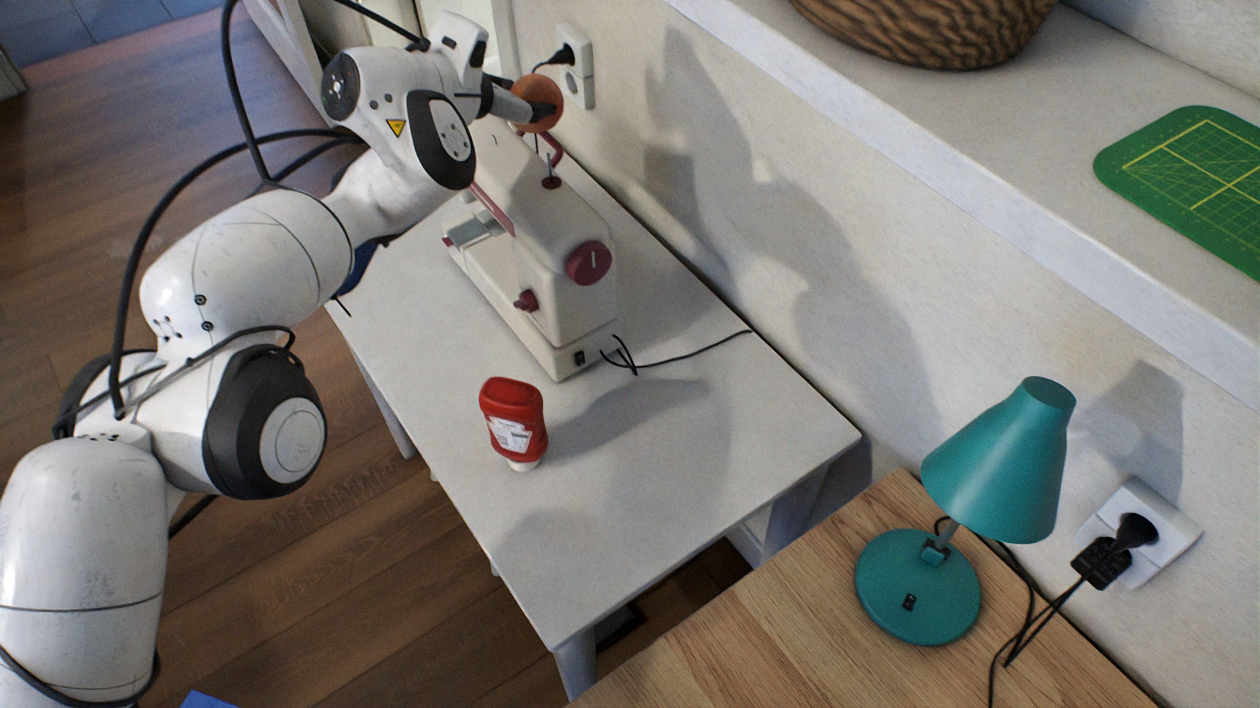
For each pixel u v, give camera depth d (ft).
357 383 7.256
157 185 8.901
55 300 7.902
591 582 3.547
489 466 3.904
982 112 1.960
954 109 1.969
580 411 4.089
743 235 4.136
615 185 5.080
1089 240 1.703
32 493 1.814
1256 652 2.760
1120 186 1.780
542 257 3.586
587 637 3.795
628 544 3.652
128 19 10.921
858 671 3.274
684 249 4.729
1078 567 2.934
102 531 1.845
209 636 5.909
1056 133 1.907
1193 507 2.685
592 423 4.044
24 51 10.481
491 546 3.655
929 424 3.617
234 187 8.868
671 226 4.727
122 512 1.877
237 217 2.228
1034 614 3.405
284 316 2.259
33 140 9.391
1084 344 2.728
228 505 6.543
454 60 3.103
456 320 4.463
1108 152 1.849
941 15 1.914
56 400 7.189
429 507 6.504
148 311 2.109
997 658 3.299
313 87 9.126
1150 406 2.634
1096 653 3.307
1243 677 2.856
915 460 3.834
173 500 2.114
